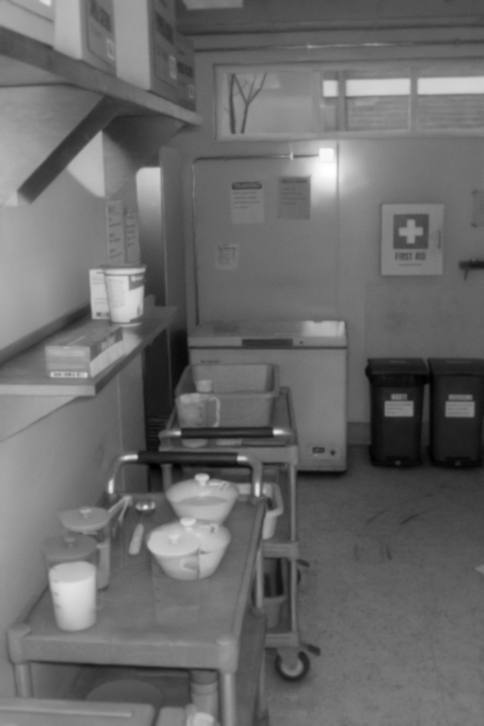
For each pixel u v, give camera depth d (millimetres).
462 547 4077
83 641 1646
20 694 1698
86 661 1655
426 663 3116
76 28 1302
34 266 1990
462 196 5244
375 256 5380
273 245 5431
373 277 5410
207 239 5465
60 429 2189
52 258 2121
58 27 1302
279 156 5282
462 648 3208
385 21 4841
